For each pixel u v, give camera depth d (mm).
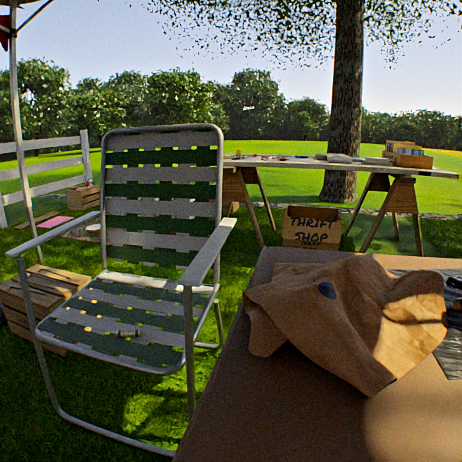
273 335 285
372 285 343
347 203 5874
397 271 442
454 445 150
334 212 2389
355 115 5363
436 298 302
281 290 327
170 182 1021
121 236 1087
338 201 5918
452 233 2429
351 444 175
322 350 251
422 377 226
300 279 359
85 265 2041
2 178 2973
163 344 707
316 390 233
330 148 5846
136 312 842
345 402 216
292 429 196
